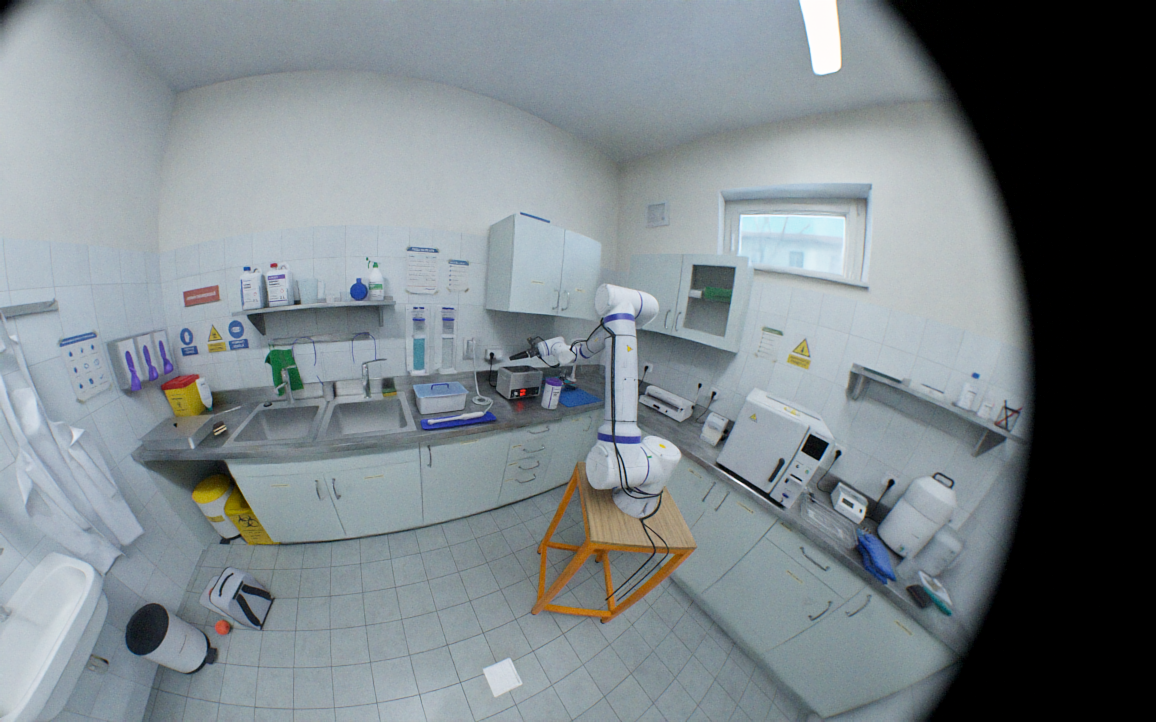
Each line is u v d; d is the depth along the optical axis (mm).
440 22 403
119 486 461
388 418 1494
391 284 1353
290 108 689
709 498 767
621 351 659
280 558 1079
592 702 414
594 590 978
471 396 1544
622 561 1120
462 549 1338
